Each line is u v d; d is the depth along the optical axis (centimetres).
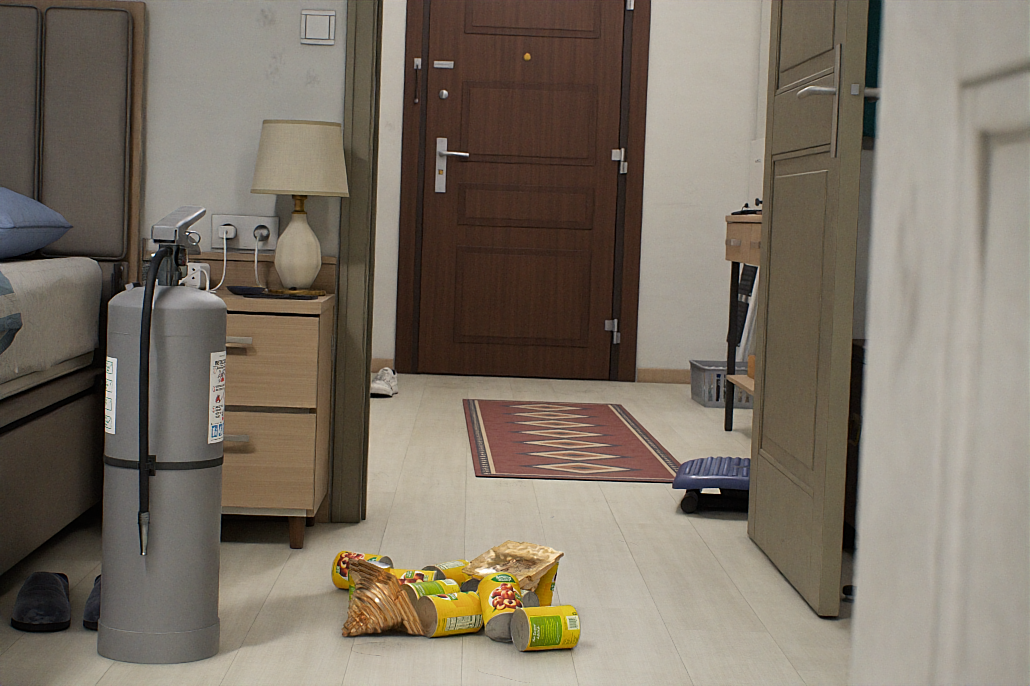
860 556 64.9
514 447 644.7
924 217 57.5
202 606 327.8
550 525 486.9
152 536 322.6
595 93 925.2
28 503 383.3
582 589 403.9
